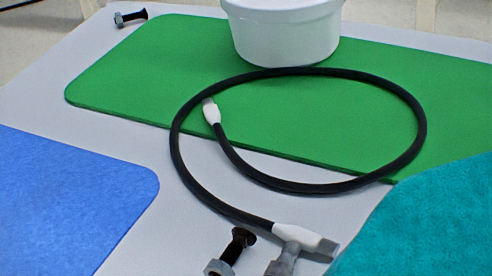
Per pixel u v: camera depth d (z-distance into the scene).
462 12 2.241
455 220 0.195
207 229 0.359
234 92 0.476
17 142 0.459
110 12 0.664
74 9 2.716
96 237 0.359
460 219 0.195
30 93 0.529
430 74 0.467
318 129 0.423
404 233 0.191
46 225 0.373
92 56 0.574
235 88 0.481
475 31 2.095
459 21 2.174
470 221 0.194
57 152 0.440
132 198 0.387
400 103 0.438
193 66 0.520
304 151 0.404
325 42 0.485
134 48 0.565
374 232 0.189
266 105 0.456
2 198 0.401
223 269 0.309
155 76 0.514
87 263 0.341
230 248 0.326
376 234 0.188
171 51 0.550
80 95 0.504
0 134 0.472
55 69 0.562
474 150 0.381
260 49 0.485
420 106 0.420
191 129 0.441
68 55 0.584
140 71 0.525
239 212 0.356
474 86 0.446
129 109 0.474
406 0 2.373
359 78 0.469
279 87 0.475
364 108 0.438
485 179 0.202
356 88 0.462
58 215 0.380
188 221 0.367
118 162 0.421
